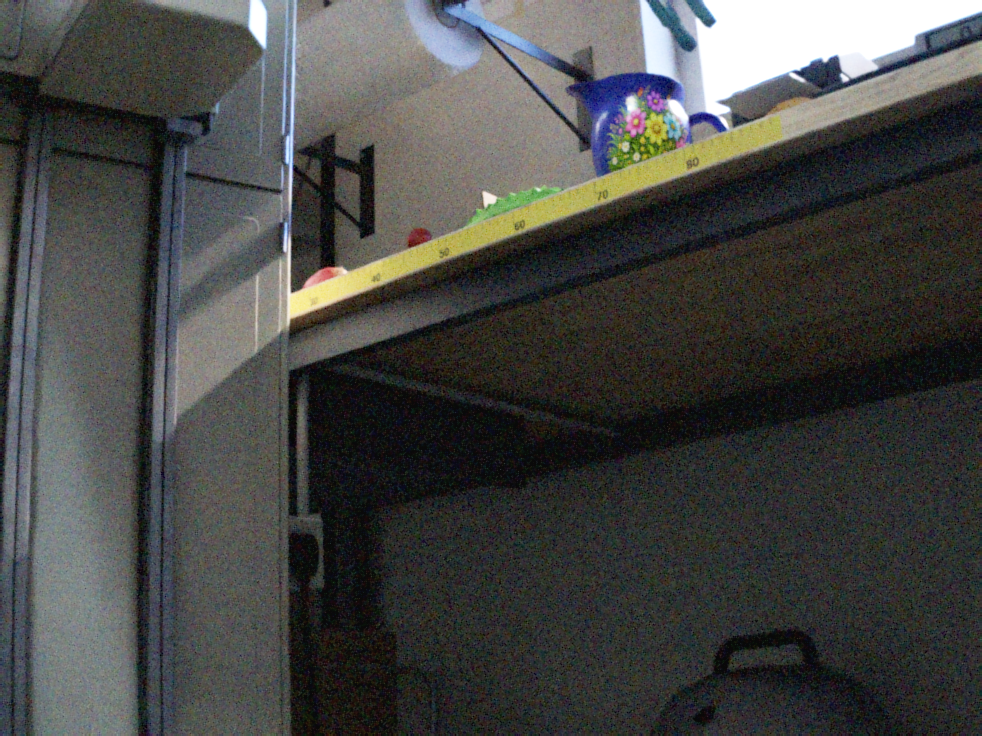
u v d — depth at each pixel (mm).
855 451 1827
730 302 1509
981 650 1641
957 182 1189
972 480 1697
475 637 2244
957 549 1693
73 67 1188
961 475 1709
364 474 1888
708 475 1988
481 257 1351
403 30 2033
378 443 1760
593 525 2119
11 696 1106
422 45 2037
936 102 1033
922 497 1743
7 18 1232
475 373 1758
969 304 1537
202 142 1379
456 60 2086
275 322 1376
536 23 2410
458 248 1351
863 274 1429
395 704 2091
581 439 2092
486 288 1363
